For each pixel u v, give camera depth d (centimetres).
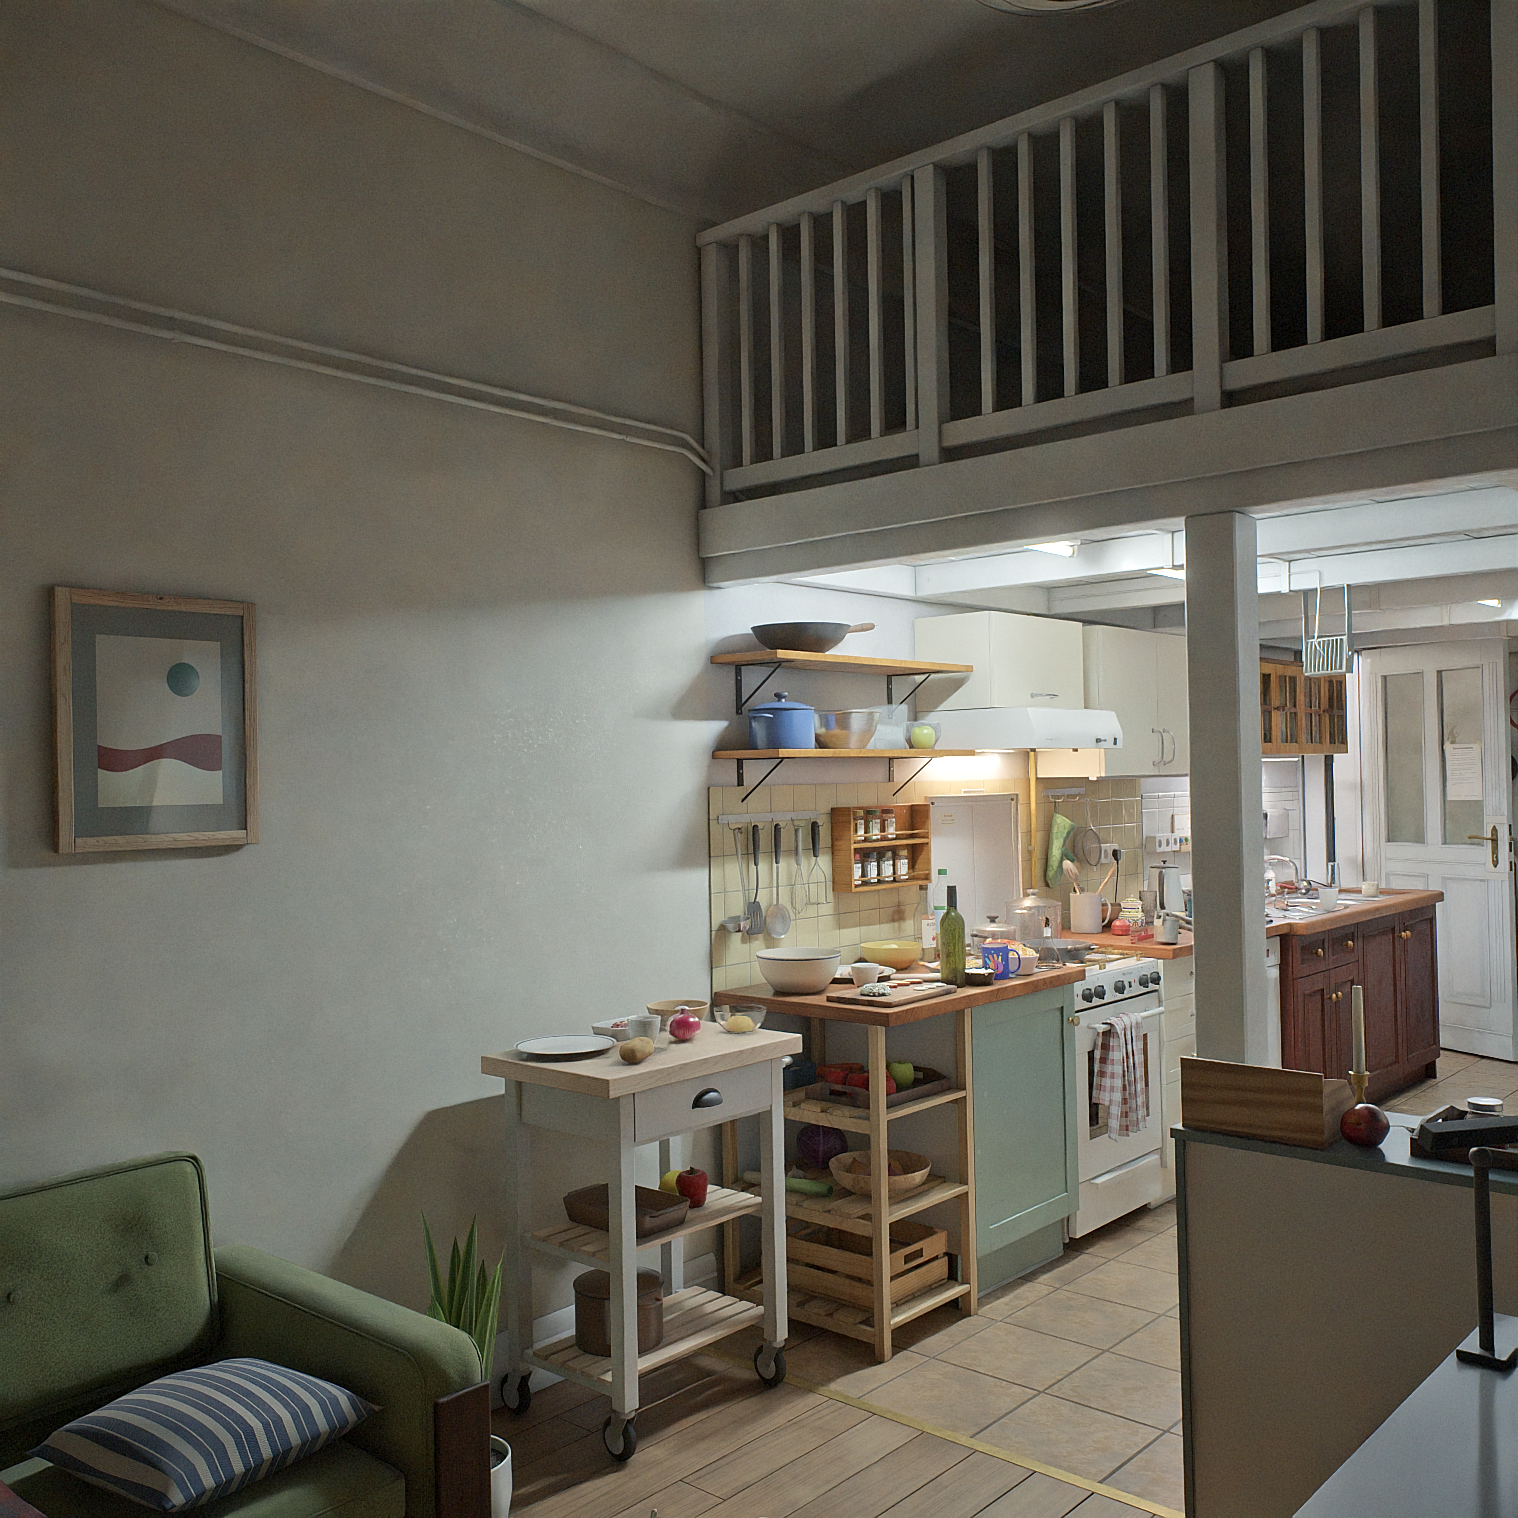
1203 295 317.9
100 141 291.5
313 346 321.8
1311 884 714.0
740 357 434.0
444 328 353.1
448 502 352.8
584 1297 342.5
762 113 403.7
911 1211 388.6
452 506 353.7
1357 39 370.7
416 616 345.1
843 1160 415.1
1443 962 776.0
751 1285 414.1
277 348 319.4
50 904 280.7
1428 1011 695.5
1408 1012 674.8
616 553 394.2
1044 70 382.6
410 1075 341.2
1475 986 759.6
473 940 355.6
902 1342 391.4
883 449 378.1
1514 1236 240.2
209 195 308.5
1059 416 343.4
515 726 366.8
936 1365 375.8
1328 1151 259.8
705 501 421.2
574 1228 349.6
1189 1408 277.0
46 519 281.7
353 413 333.4
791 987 408.8
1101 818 593.2
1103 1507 302.9
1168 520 325.1
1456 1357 191.1
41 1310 253.5
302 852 321.2
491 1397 354.3
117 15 294.8
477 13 345.9
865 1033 437.9
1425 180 288.9
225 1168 306.3
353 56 335.1
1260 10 355.3
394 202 343.2
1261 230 311.0
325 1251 323.6
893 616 489.4
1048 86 391.5
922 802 498.5
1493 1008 749.9
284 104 322.2
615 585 393.7
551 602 376.6
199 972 302.9
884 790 482.2
